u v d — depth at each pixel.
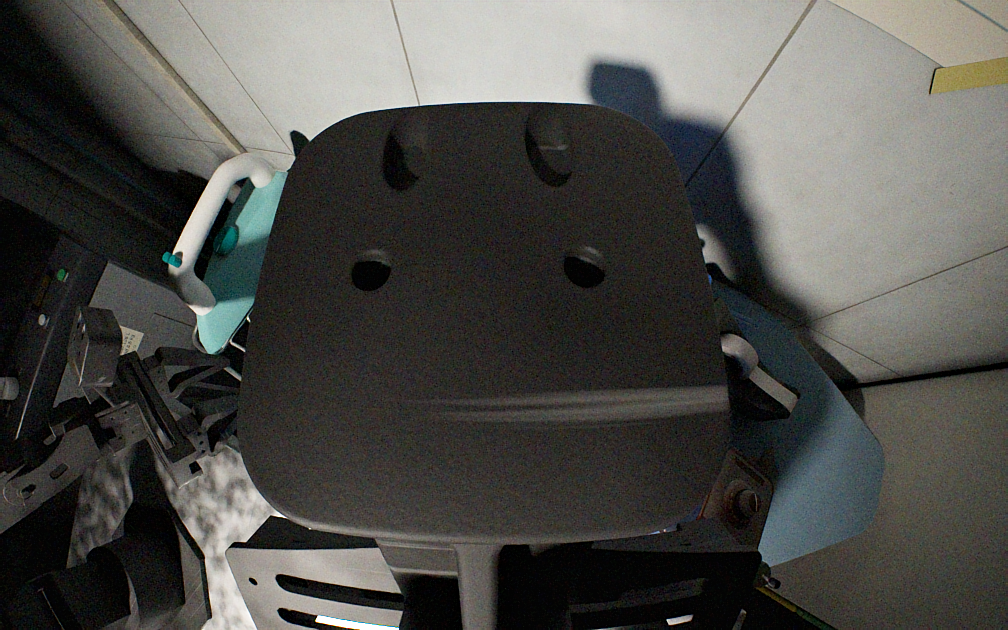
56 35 0.307
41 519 0.474
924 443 0.313
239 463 0.366
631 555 0.069
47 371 0.390
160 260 1.066
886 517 0.333
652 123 0.262
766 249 0.332
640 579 0.070
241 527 0.347
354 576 0.073
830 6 0.113
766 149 0.225
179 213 0.989
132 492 0.361
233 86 0.385
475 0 0.209
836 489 0.327
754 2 0.135
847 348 0.410
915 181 0.163
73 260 0.410
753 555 0.069
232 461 0.367
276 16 0.257
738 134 0.228
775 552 0.319
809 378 0.365
